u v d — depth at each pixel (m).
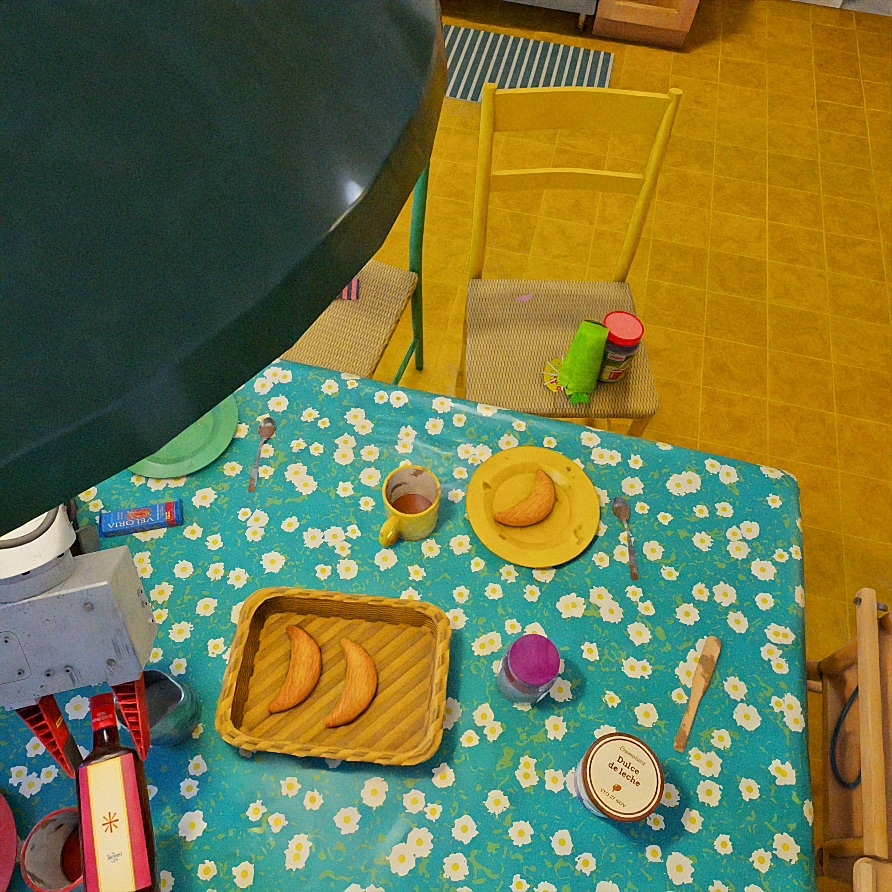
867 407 2.117
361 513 1.046
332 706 0.901
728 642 0.968
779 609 0.990
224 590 0.979
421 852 0.828
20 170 0.128
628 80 2.921
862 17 3.241
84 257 0.134
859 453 2.033
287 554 1.009
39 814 0.833
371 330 1.608
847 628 1.768
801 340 2.241
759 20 3.195
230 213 0.150
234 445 1.097
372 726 0.890
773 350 2.216
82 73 0.133
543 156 2.653
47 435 0.134
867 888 0.825
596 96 1.390
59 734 0.610
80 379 0.135
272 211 0.156
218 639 0.944
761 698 0.930
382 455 1.097
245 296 0.152
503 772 0.875
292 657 0.907
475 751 0.886
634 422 1.605
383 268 1.707
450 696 0.918
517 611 0.979
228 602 0.970
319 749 0.813
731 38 3.111
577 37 3.069
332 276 0.171
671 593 1.001
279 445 1.100
